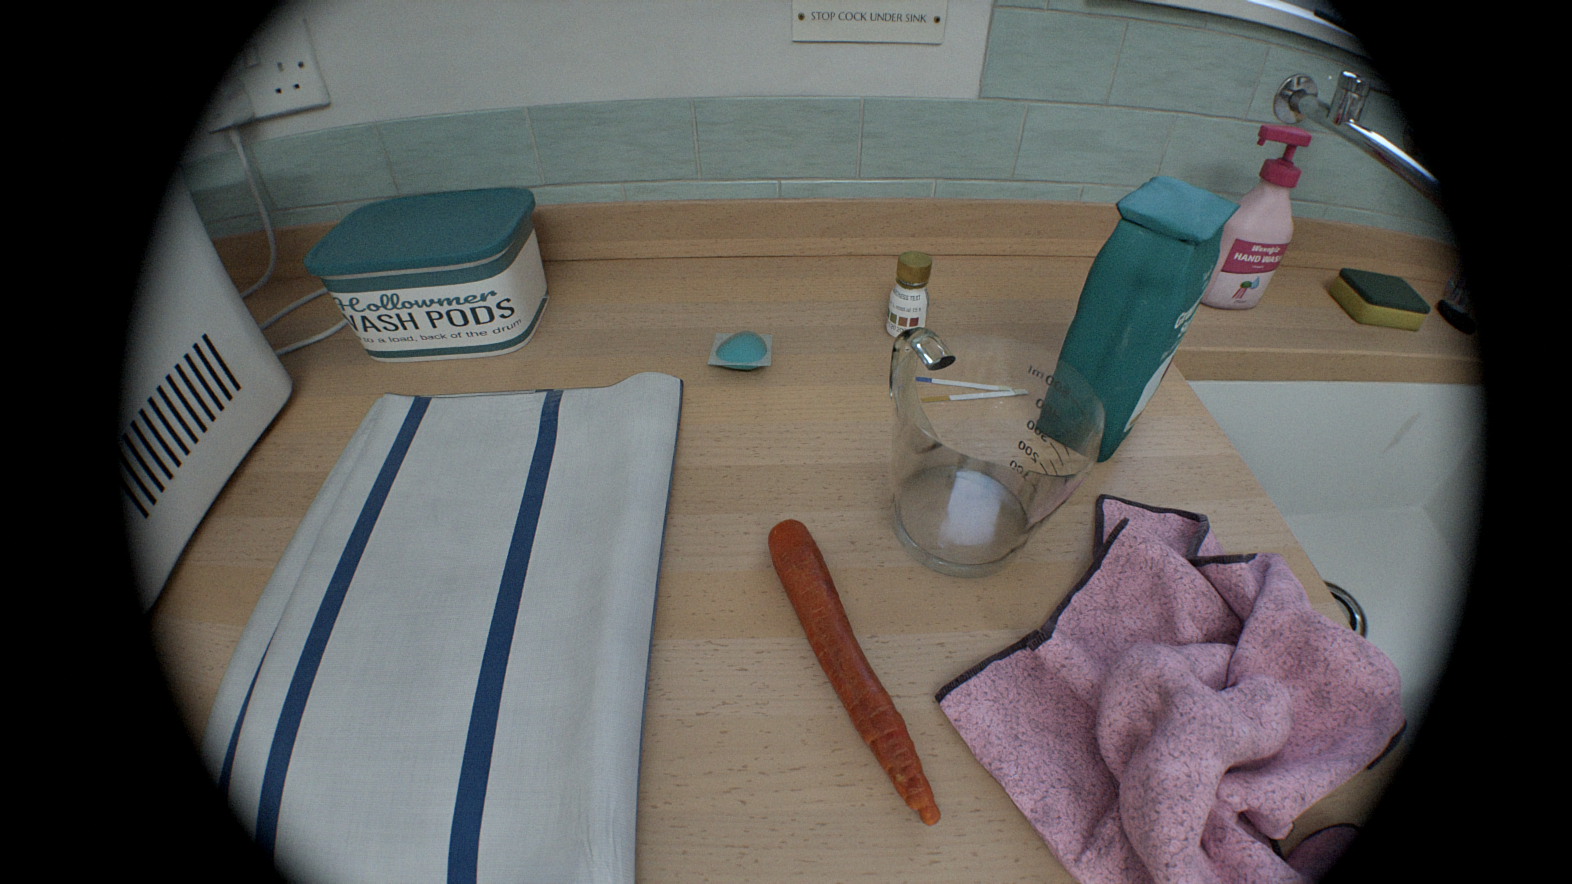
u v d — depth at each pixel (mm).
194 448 340
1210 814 203
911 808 245
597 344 500
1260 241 498
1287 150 459
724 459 405
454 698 279
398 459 396
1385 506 685
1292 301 572
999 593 331
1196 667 256
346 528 351
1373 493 664
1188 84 501
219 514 361
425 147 522
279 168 518
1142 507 370
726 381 466
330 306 553
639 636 290
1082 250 616
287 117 488
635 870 232
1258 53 476
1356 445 600
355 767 251
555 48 476
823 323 525
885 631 314
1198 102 512
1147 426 431
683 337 508
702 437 420
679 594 330
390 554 340
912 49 489
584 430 411
